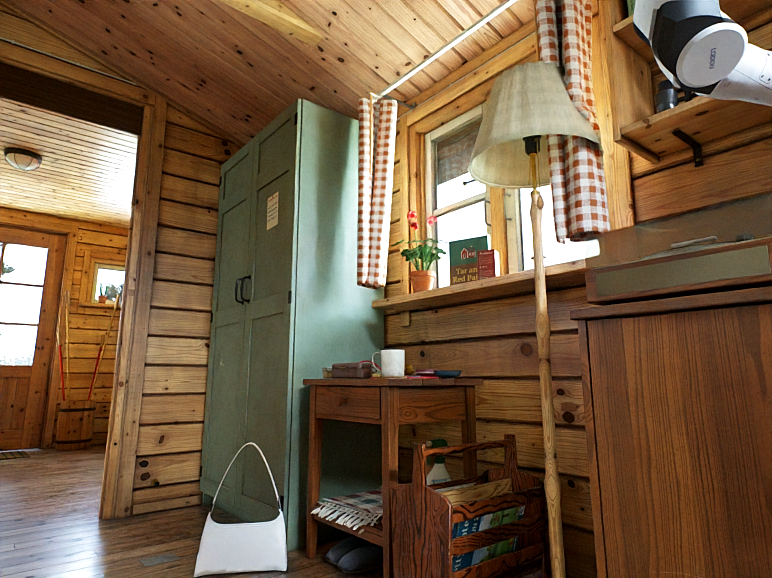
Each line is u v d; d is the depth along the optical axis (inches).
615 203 56.79
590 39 54.63
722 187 49.14
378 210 78.81
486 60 75.62
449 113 81.65
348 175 86.71
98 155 139.63
